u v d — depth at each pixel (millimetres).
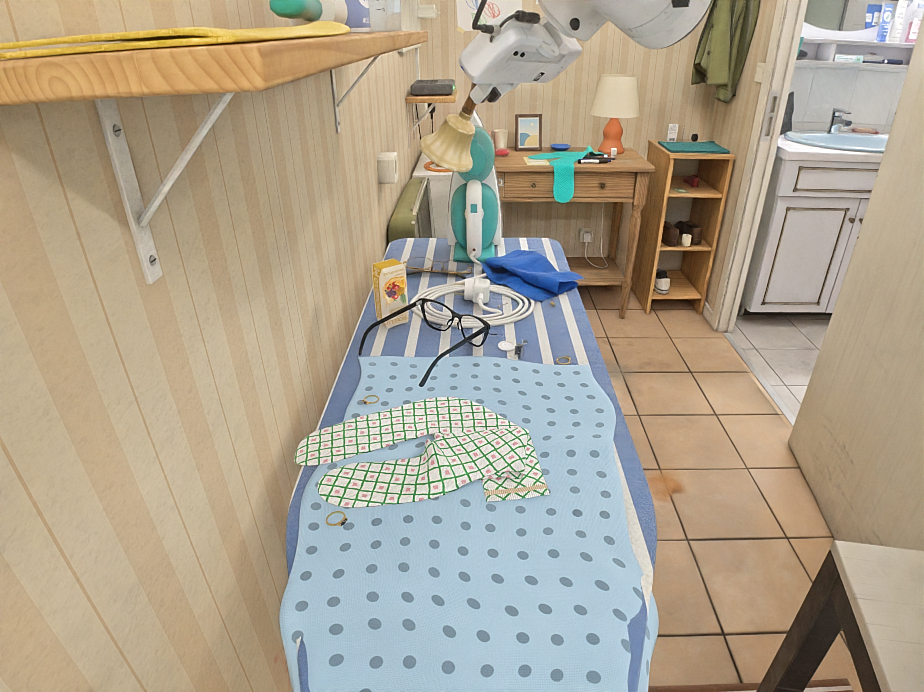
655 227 2680
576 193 2498
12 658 264
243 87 224
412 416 687
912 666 496
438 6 2498
